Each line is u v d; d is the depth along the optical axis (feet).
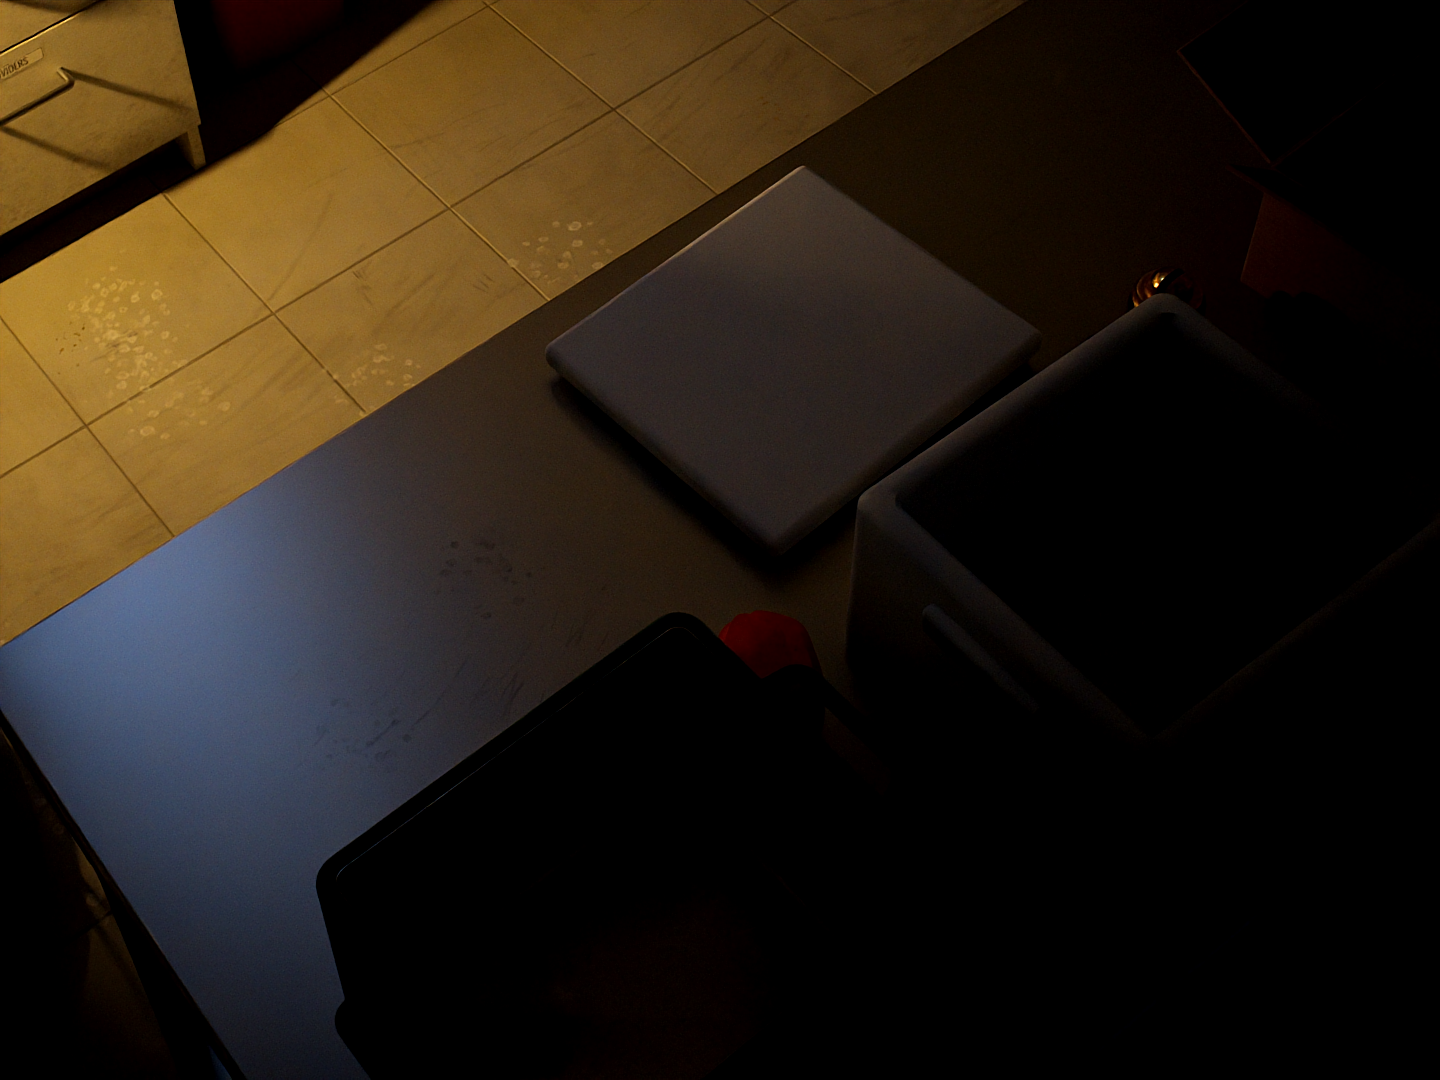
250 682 5.353
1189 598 5.124
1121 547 5.240
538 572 5.476
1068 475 5.258
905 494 4.815
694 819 4.925
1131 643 5.060
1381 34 5.736
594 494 5.620
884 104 6.465
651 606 5.369
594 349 5.802
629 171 10.208
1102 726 4.377
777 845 4.760
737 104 10.430
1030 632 4.532
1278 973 6.587
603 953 4.735
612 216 10.024
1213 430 5.116
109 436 9.475
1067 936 3.320
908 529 4.740
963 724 4.869
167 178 10.536
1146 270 5.916
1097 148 6.245
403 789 5.105
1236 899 4.694
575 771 4.696
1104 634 5.085
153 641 5.468
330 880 4.281
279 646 5.414
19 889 7.759
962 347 5.664
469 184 10.271
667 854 4.875
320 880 4.288
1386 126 5.864
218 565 5.604
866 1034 3.189
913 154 6.312
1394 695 4.977
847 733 5.071
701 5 10.944
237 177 10.484
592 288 6.103
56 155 9.849
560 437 5.758
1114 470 5.388
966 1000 3.228
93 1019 7.670
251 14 10.676
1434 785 6.937
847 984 3.215
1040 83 6.450
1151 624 5.088
